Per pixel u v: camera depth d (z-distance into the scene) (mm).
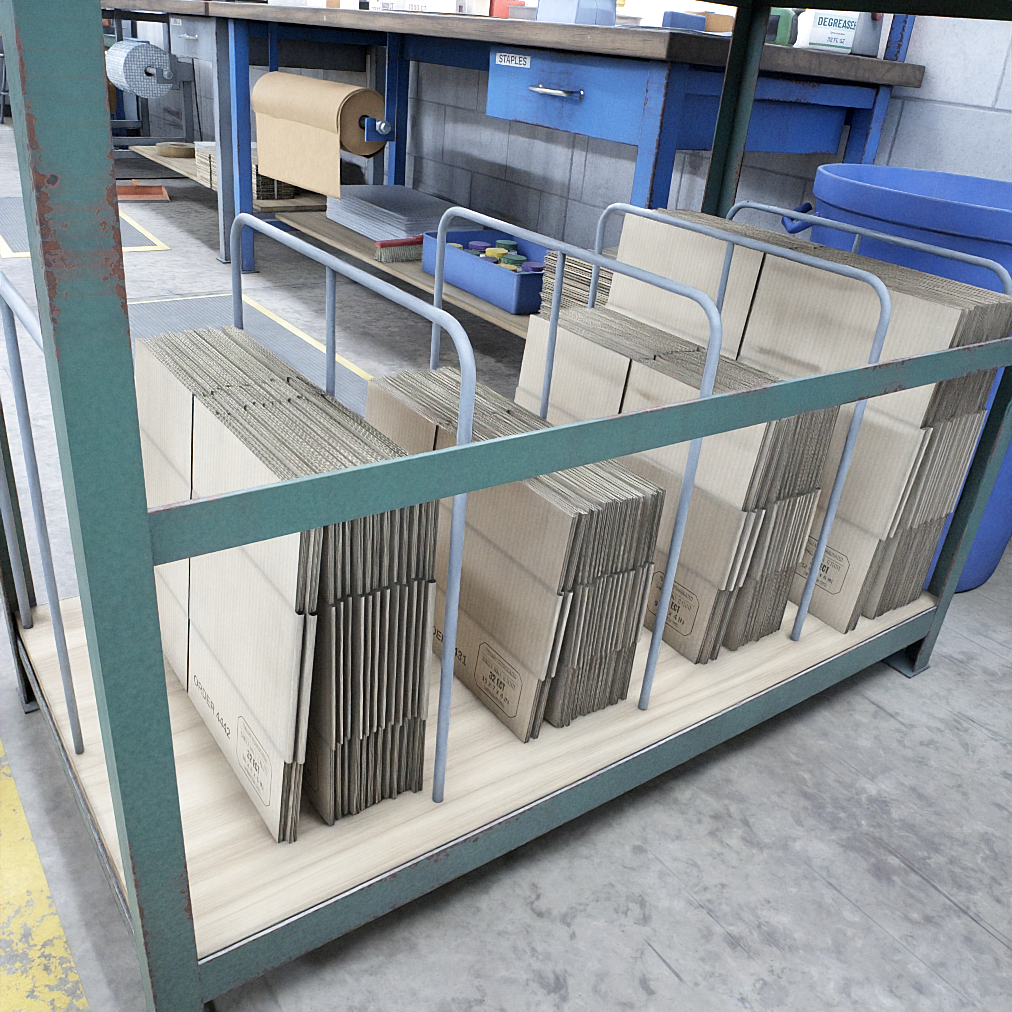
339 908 836
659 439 827
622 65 1636
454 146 3315
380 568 806
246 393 914
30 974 867
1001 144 1797
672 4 2385
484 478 720
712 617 1174
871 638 1294
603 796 1031
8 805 1048
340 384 2348
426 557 824
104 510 541
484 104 3122
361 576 788
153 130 6074
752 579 1178
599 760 1023
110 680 592
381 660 847
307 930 823
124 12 4321
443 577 1130
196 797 920
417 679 881
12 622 1175
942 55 1853
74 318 485
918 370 1053
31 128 435
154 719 625
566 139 2826
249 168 3154
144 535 563
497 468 724
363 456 804
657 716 1099
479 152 3201
